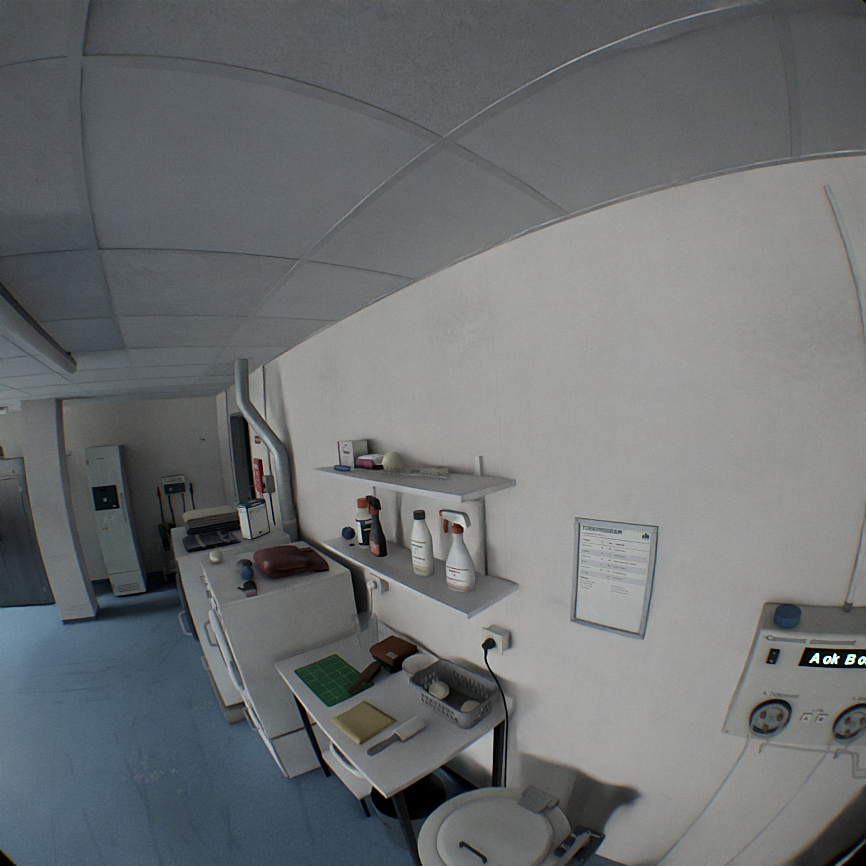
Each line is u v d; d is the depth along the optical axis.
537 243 0.882
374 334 1.480
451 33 0.276
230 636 1.243
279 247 0.859
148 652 2.233
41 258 0.496
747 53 0.174
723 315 0.562
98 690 1.521
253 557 1.794
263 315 1.440
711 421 0.606
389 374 1.419
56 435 2.414
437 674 1.179
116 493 3.228
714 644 0.568
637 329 0.715
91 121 0.243
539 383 0.928
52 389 2.023
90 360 1.526
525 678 0.995
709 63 0.228
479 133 0.494
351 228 0.820
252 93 0.332
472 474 1.130
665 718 0.626
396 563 1.252
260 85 0.321
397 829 0.841
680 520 0.662
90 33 0.105
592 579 0.828
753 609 0.509
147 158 0.384
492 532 1.083
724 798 0.401
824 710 0.248
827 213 0.329
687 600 0.636
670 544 0.678
